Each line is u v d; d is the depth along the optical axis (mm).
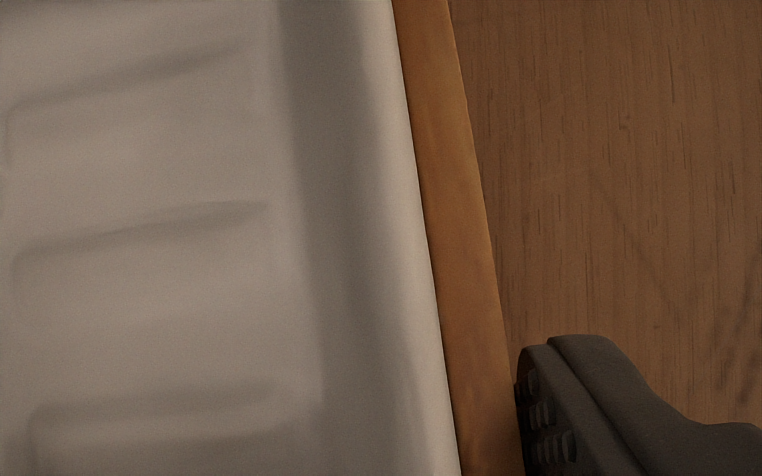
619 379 76
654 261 120
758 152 119
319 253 99
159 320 108
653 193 121
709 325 117
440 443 74
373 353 78
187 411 104
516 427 85
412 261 76
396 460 76
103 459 104
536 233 123
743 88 121
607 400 70
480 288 88
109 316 108
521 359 93
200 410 103
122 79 112
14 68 117
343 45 80
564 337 90
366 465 85
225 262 104
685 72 122
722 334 117
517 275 123
